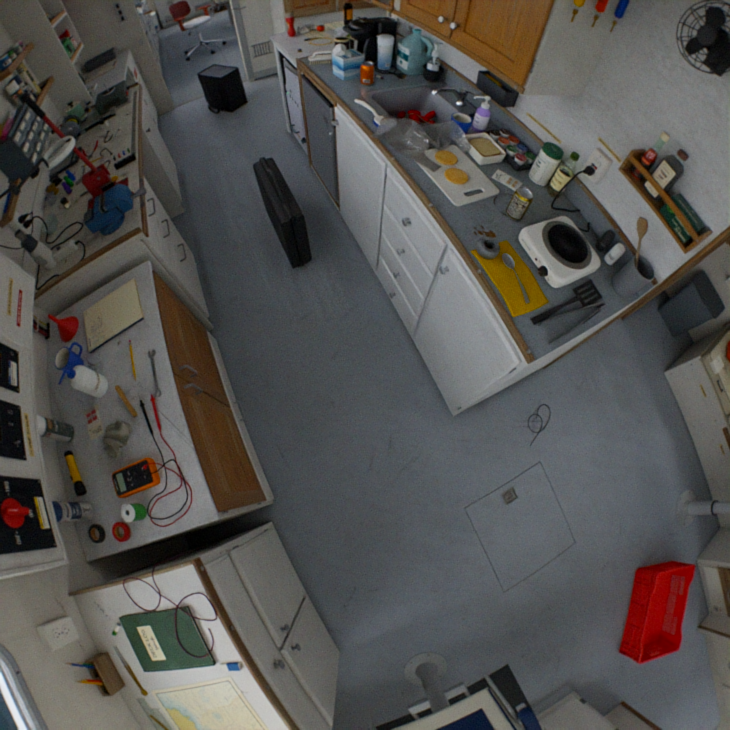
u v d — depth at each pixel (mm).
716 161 507
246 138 2483
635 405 1798
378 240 1699
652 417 1771
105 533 844
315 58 1407
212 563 806
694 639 1226
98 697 494
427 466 1706
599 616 1391
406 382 1841
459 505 1643
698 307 1630
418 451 1730
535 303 977
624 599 1410
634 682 1186
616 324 1973
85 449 926
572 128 931
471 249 1033
